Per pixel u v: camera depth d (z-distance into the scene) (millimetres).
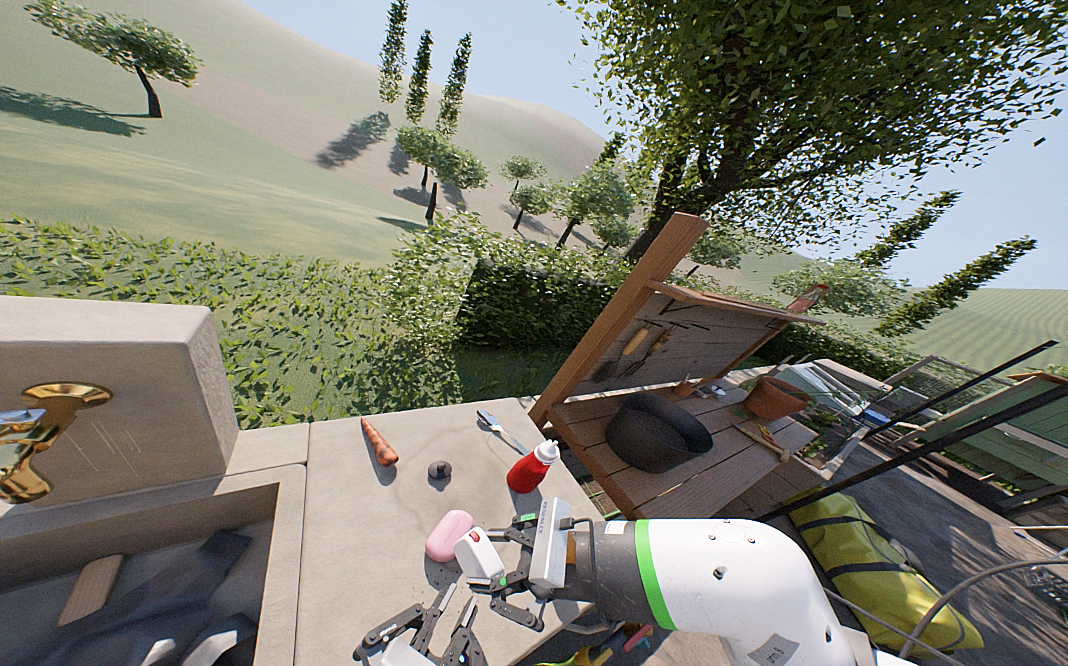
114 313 317
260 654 325
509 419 803
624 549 296
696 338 1104
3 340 251
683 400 1244
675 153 2399
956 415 3079
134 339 293
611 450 813
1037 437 2665
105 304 325
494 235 1991
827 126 2203
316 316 2309
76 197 2985
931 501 2543
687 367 1315
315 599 377
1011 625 1572
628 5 1907
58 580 420
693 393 1341
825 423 1971
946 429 3142
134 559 460
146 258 2335
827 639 225
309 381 1670
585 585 298
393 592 406
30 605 394
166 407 351
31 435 249
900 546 1395
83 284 1841
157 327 317
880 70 1467
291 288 2562
